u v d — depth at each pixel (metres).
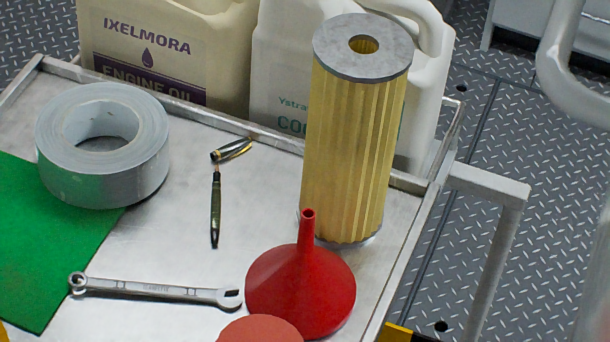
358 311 0.923
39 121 0.990
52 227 0.962
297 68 1.026
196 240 0.968
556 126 2.157
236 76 1.094
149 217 0.983
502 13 2.198
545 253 1.915
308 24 0.995
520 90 2.228
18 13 2.311
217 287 0.932
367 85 0.826
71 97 1.018
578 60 2.282
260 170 1.034
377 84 0.826
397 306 1.813
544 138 2.129
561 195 2.020
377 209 0.957
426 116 1.021
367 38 0.855
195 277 0.938
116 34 1.092
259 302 0.898
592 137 2.141
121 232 0.968
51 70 1.112
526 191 1.207
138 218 0.982
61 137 0.976
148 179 0.982
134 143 0.977
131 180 0.965
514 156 2.087
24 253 0.938
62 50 2.229
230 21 1.038
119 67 1.126
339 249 0.971
